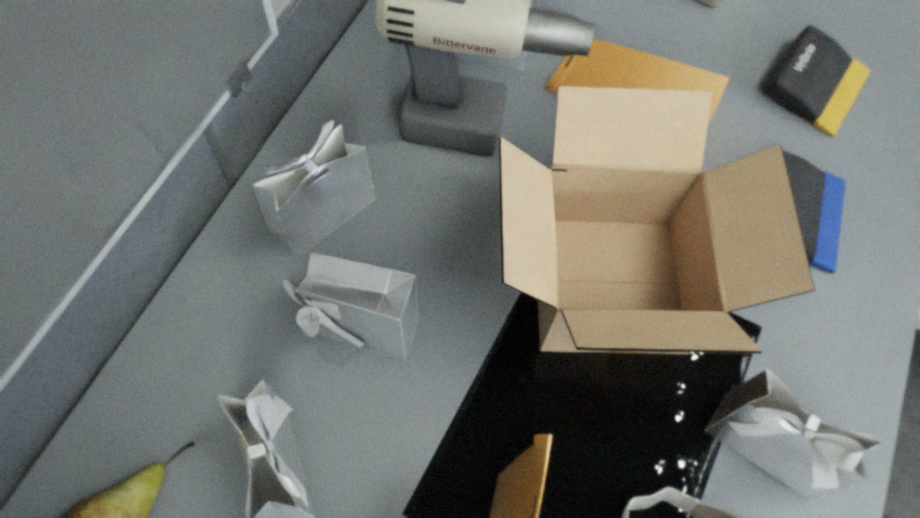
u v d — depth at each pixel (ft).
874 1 3.220
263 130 2.737
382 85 2.893
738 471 2.263
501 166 2.109
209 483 2.183
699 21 3.121
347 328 2.288
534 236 2.114
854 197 2.744
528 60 2.983
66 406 2.261
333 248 2.557
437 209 2.646
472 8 2.196
